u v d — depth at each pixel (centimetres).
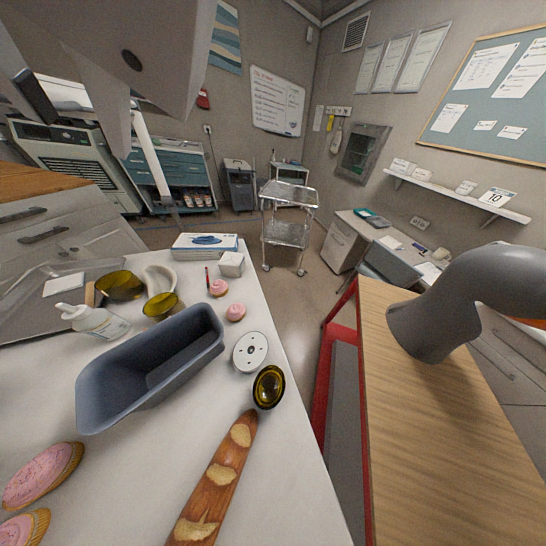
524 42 74.7
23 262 75.5
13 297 38.6
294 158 267.8
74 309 30.0
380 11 124.0
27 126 110.1
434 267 108.0
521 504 31.4
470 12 86.8
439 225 120.8
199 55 7.1
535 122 76.6
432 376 46.8
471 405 43.1
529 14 72.6
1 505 21.5
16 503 20.1
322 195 246.2
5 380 29.7
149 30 5.5
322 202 250.4
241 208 233.0
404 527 26.7
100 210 99.8
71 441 26.3
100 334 34.5
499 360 74.3
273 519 24.8
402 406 39.6
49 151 117.1
